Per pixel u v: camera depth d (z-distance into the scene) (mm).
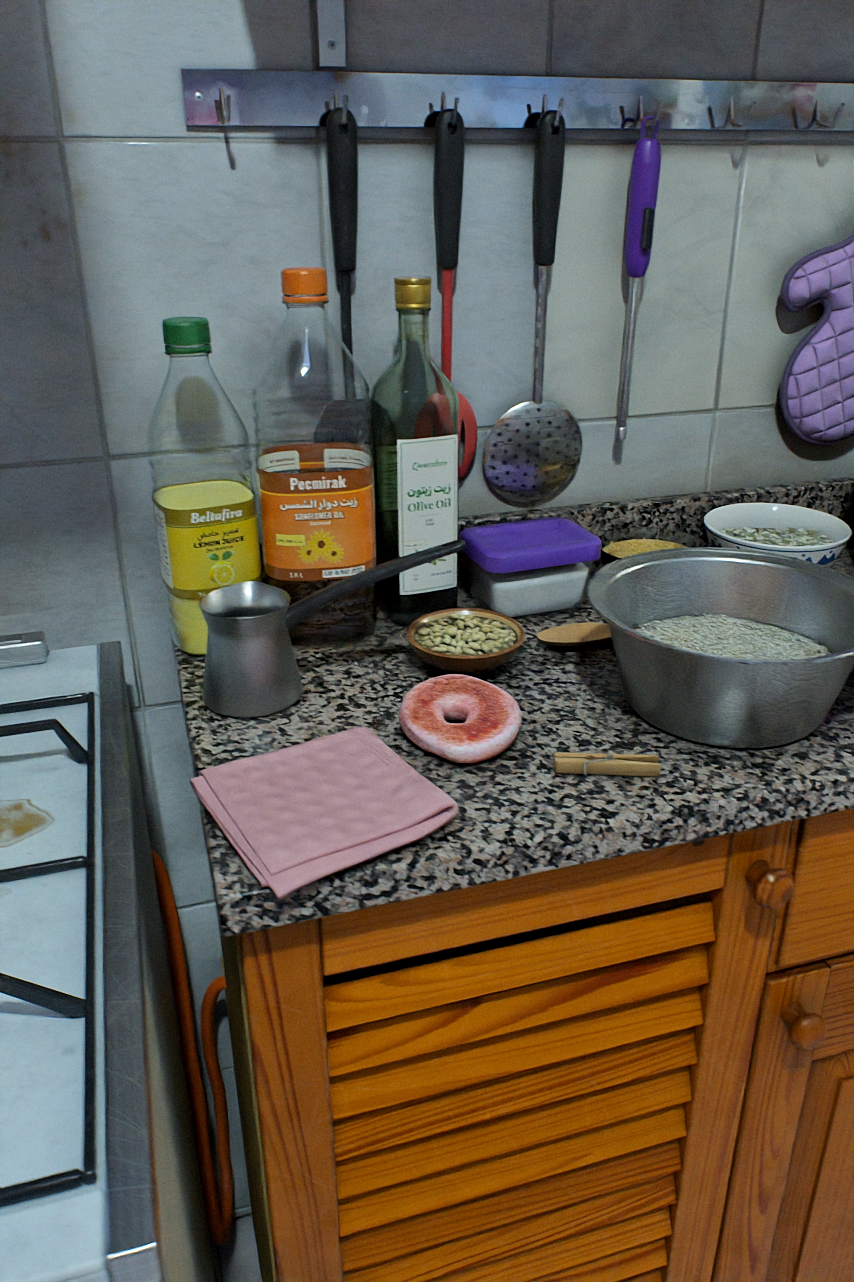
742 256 971
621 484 1034
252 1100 722
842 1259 994
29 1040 483
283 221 837
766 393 1041
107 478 879
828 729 745
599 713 769
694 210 939
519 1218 812
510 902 667
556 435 967
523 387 959
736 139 923
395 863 603
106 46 751
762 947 762
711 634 814
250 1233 1286
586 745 726
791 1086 847
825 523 1015
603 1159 814
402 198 857
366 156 835
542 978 709
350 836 604
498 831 631
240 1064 902
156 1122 496
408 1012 683
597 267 933
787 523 1044
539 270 899
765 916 749
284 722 758
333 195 817
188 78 771
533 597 925
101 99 764
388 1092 713
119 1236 387
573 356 961
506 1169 791
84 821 647
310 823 617
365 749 693
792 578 812
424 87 823
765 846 718
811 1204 939
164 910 1004
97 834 634
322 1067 677
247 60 782
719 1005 775
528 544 922
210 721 760
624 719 760
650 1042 786
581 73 860
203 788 658
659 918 732
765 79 909
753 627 815
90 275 810
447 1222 795
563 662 850
